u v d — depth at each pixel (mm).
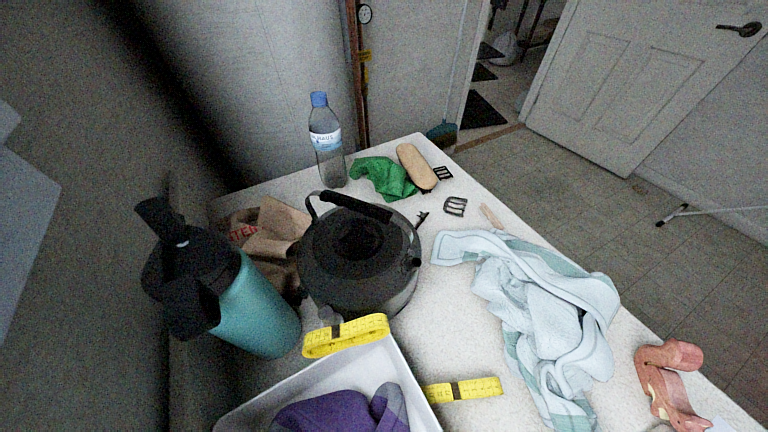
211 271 197
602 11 1623
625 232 1599
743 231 1586
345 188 581
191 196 482
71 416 179
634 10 1507
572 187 1865
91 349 212
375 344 353
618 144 1848
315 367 298
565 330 314
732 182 1557
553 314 333
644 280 1388
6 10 277
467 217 524
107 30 507
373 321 296
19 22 288
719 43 1310
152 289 187
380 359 353
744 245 1535
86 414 189
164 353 290
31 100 259
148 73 635
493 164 2039
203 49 555
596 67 1768
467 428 308
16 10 291
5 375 155
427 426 293
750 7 1200
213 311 199
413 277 351
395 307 364
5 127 185
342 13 760
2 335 151
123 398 221
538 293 354
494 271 395
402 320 391
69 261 226
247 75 601
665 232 1598
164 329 306
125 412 218
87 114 336
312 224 382
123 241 302
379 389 317
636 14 1507
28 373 166
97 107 365
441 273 442
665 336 1203
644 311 1279
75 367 195
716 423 311
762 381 1086
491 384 316
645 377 332
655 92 1579
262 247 368
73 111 313
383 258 342
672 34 1426
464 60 1541
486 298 396
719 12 1272
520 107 2499
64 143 277
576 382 303
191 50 560
